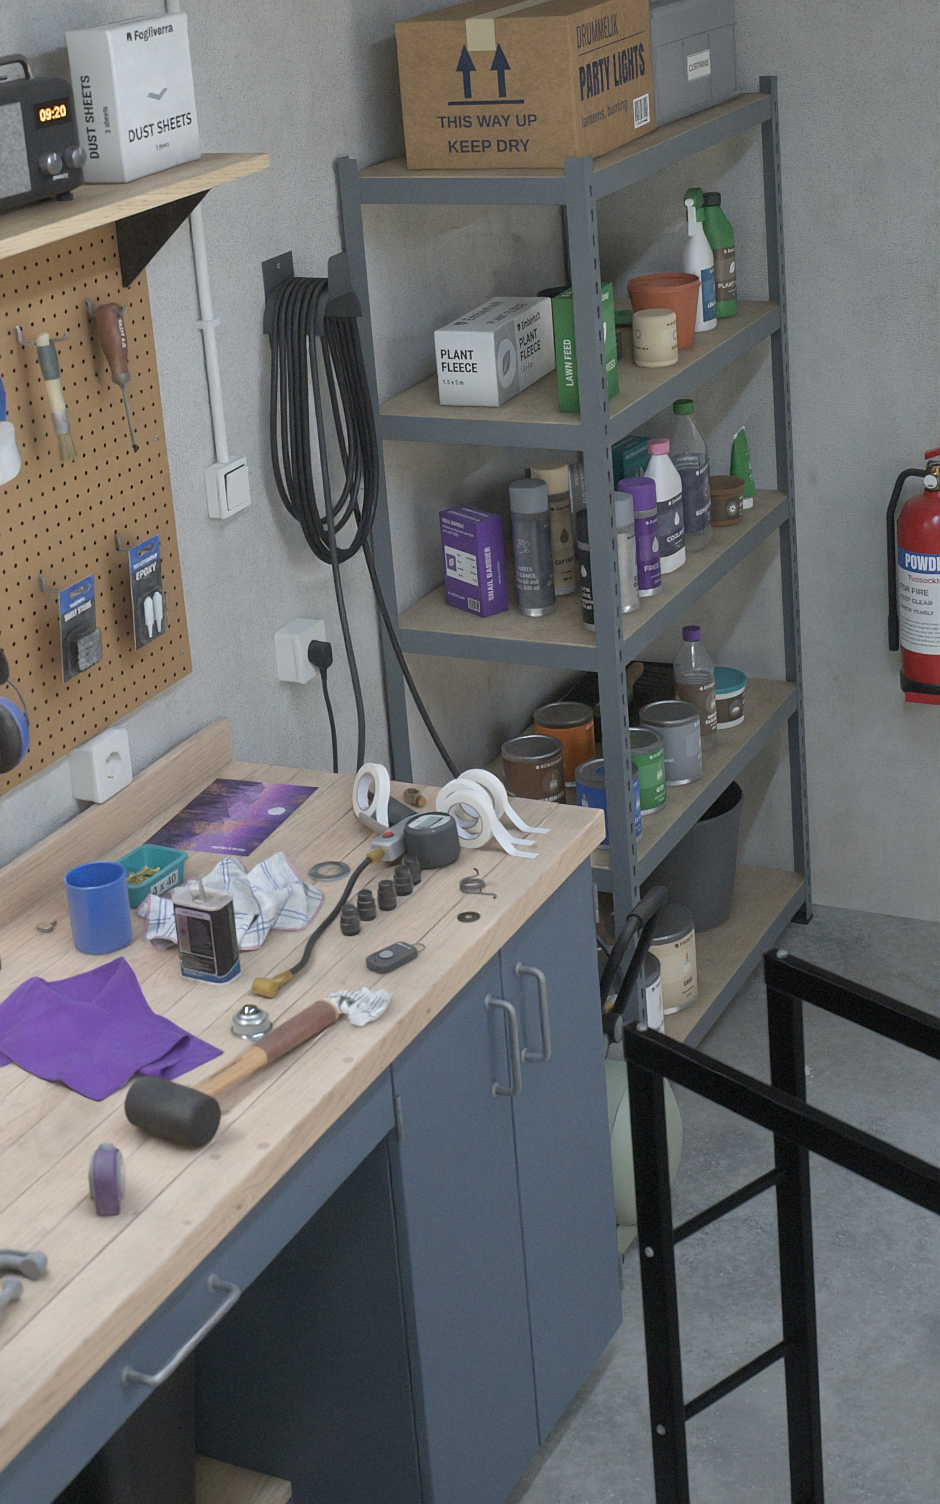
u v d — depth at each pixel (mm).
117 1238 2425
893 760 4772
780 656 4825
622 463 4465
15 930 3121
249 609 3725
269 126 3701
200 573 3594
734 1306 3678
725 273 4422
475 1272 3076
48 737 3234
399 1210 2897
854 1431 3381
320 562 3915
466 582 4101
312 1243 2976
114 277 3314
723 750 4452
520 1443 3233
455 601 4143
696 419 4765
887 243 4480
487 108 3798
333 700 3978
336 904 3116
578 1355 3398
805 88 4470
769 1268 3763
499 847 3242
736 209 4601
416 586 4223
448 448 4305
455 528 4091
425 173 3838
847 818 4857
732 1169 4037
